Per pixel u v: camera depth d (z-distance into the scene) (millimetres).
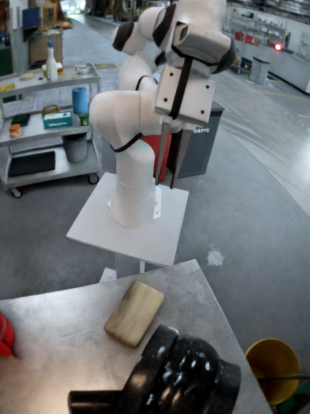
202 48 318
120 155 676
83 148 2004
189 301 457
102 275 1496
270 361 1053
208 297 465
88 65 1840
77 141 1907
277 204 2145
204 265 1627
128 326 391
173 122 618
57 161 2048
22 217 1772
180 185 2197
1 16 9607
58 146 2215
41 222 1759
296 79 5910
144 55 737
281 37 6338
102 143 2594
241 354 383
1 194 1927
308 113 4488
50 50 1352
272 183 2374
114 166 2315
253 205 2100
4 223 1709
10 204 1855
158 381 217
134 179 715
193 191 2155
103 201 890
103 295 451
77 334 391
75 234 773
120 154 673
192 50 331
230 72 5874
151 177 750
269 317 1365
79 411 213
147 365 226
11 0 2390
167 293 467
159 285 478
